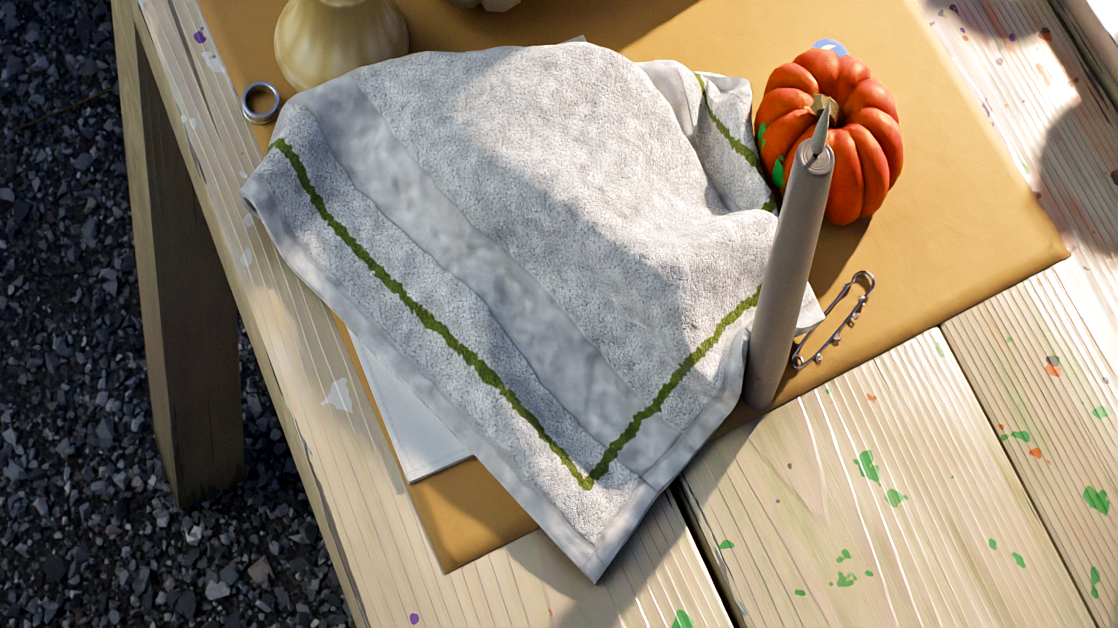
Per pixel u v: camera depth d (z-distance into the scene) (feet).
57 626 6.272
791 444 3.857
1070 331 4.029
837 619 3.690
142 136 5.316
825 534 3.771
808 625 3.680
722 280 3.856
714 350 3.830
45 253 6.924
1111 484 3.868
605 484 3.765
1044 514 3.827
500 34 4.269
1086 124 4.285
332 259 3.944
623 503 3.749
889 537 3.778
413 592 3.652
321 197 3.991
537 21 4.293
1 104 7.194
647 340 3.868
